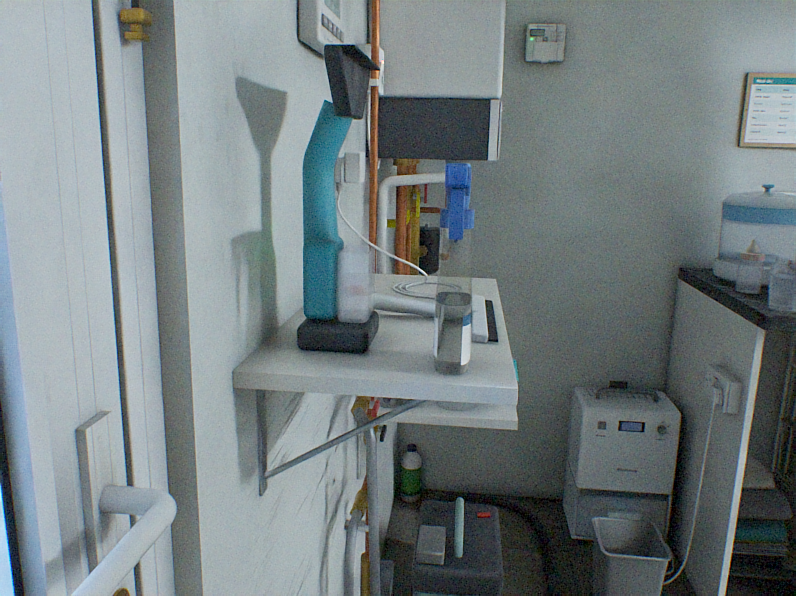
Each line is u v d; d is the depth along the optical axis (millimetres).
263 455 726
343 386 615
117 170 452
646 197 2109
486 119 1319
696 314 1964
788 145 2016
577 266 2181
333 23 854
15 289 359
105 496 440
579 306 2209
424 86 1318
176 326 524
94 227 434
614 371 2242
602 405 1975
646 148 2077
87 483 429
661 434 1946
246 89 630
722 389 1647
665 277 2156
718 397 1646
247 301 661
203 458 564
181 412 540
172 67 480
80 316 422
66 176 401
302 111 843
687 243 2125
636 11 1996
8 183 350
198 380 546
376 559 1103
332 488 1163
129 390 482
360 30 1242
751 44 1979
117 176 452
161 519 416
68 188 403
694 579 1879
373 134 1140
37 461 385
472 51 1293
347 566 1074
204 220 543
